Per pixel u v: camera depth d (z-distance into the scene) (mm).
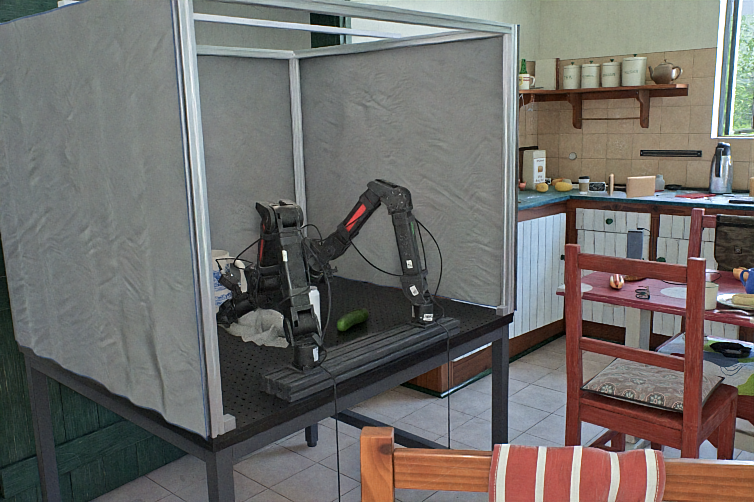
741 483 876
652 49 4351
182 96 1310
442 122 2349
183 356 1436
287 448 3026
